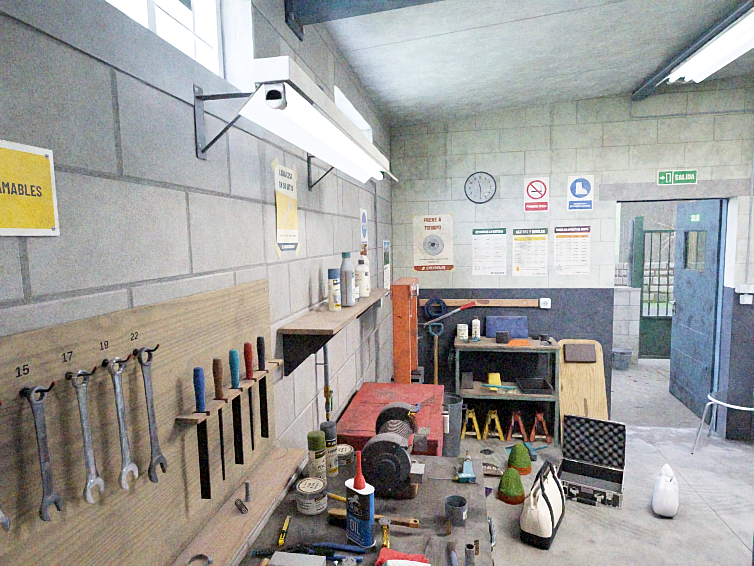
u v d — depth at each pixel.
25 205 0.663
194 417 0.980
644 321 6.236
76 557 0.727
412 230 4.274
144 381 0.852
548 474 2.993
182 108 1.050
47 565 0.676
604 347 4.077
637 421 4.375
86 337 0.748
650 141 3.848
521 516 2.690
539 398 3.867
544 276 4.107
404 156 4.222
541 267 4.099
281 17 1.641
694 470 3.458
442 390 2.613
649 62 3.150
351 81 2.729
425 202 4.228
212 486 1.127
